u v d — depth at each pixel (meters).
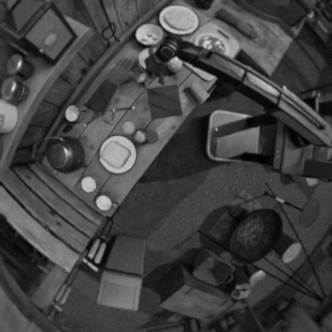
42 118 0.625
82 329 1.936
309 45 1.666
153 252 1.811
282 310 2.114
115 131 0.793
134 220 1.755
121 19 0.594
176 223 1.788
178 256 1.838
